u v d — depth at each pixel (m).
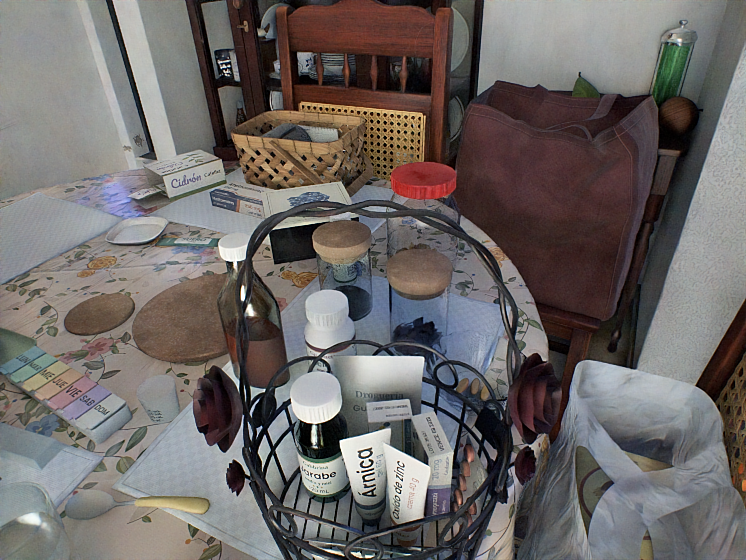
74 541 0.454
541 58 1.704
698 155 1.272
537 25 1.659
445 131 1.129
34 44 2.463
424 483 0.379
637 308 1.822
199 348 0.649
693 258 1.272
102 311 0.732
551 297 1.211
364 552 0.435
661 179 1.384
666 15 1.498
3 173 2.464
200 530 0.459
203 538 0.452
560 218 1.065
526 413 0.352
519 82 1.773
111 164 2.975
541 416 0.350
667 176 1.373
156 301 0.743
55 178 2.697
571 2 1.586
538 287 1.220
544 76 1.728
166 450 0.531
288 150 0.998
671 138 1.382
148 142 3.063
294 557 0.433
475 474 0.402
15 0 2.350
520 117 1.217
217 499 0.481
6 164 2.467
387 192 1.058
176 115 1.963
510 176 1.107
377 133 1.183
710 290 1.294
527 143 1.112
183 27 1.903
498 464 0.359
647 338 1.440
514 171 1.108
